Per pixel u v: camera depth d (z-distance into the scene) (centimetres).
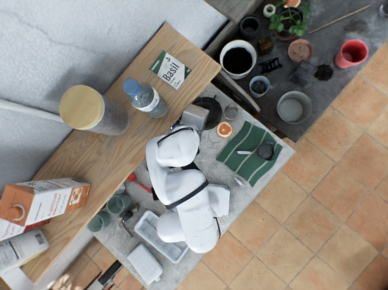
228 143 113.5
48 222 72.2
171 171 62.0
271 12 119.2
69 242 71.5
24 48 44.8
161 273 110.2
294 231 192.0
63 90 60.0
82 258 210.2
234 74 110.3
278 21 107.1
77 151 73.3
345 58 113.6
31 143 64.3
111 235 117.0
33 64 48.4
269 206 195.7
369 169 189.2
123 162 71.3
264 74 118.4
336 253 187.3
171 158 54.4
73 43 52.6
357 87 194.9
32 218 51.3
